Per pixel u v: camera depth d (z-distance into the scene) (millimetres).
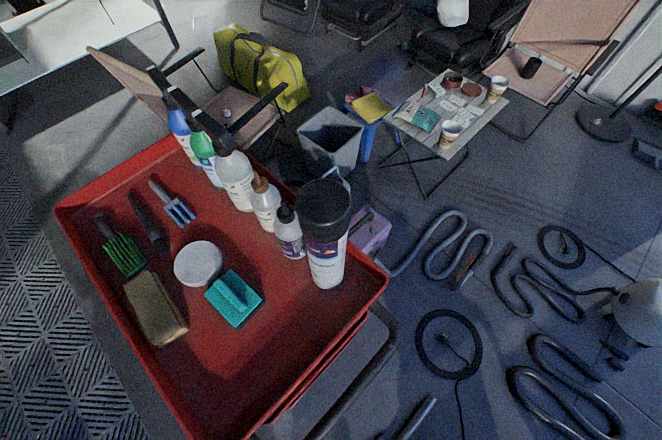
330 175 1624
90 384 1232
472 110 1458
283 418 1175
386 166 1715
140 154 697
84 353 1295
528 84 1773
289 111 2047
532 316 1364
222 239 632
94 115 2077
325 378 1247
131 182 710
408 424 1139
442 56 1983
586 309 1376
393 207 1669
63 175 1805
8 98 2200
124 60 2412
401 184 1748
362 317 905
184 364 511
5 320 1365
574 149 1883
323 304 562
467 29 2120
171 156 750
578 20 1676
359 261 599
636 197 1694
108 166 1837
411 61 2278
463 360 1276
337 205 336
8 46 1977
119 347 1308
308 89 2073
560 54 1811
